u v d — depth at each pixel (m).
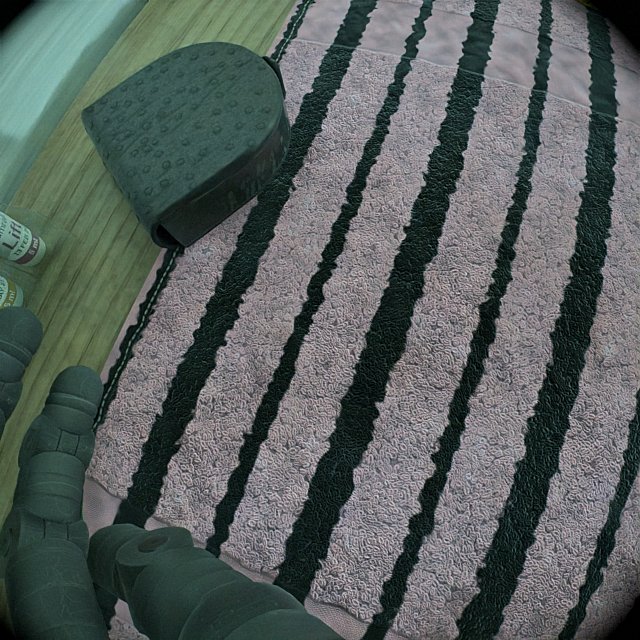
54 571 0.061
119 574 0.072
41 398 0.147
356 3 0.174
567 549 0.107
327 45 0.169
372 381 0.128
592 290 0.126
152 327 0.144
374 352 0.131
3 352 0.082
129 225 0.162
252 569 0.118
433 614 0.108
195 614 0.051
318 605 0.113
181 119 0.141
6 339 0.083
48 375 0.150
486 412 0.121
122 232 0.162
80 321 0.154
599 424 0.115
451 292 0.132
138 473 0.131
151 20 0.199
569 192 0.136
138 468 0.131
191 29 0.191
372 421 0.125
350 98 0.159
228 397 0.133
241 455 0.128
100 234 0.163
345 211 0.145
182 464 0.129
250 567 0.119
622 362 0.119
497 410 0.121
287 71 0.168
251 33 0.184
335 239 0.143
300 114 0.160
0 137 0.182
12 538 0.067
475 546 0.112
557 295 0.127
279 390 0.131
